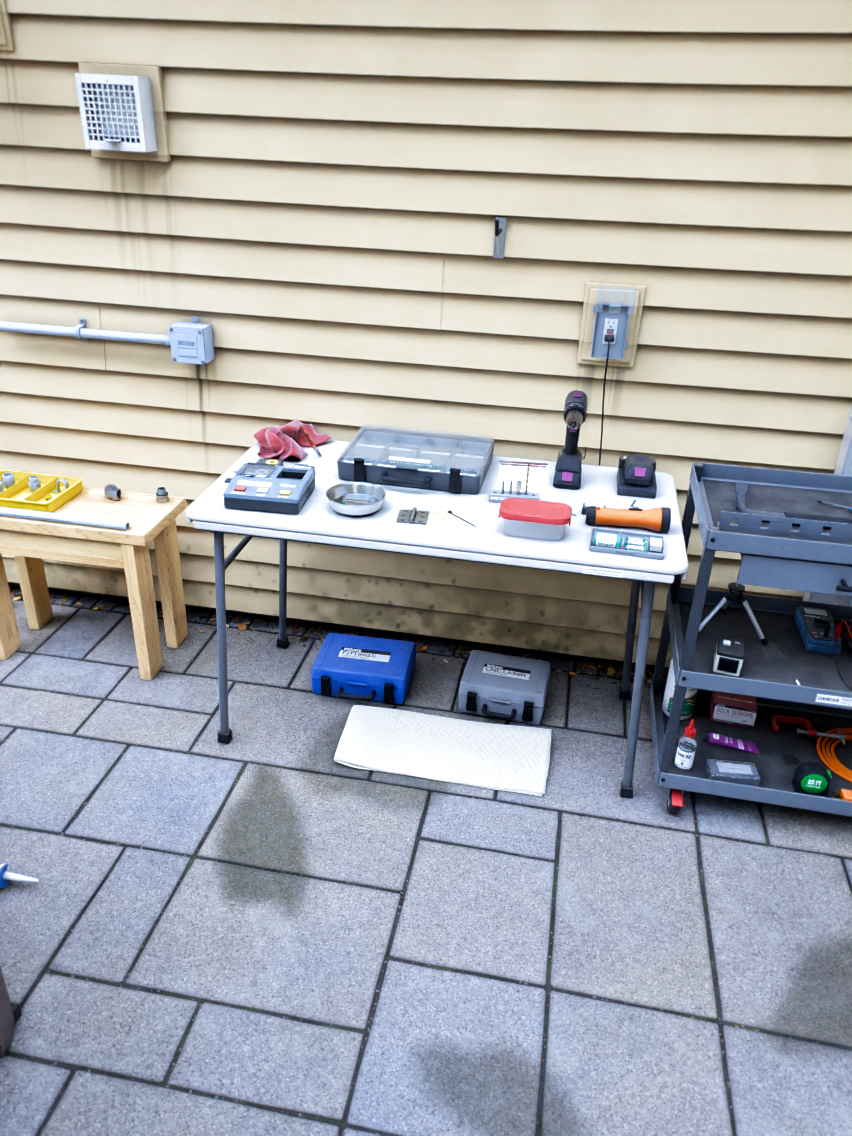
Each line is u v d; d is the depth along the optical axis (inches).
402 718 101.95
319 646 118.08
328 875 83.51
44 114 95.50
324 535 83.57
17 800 91.15
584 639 112.27
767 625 93.78
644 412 97.39
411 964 75.33
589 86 84.74
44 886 81.55
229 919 78.84
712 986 74.57
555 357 96.68
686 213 87.67
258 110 90.77
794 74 81.03
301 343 101.29
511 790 94.34
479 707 105.16
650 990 73.99
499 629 113.97
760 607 96.50
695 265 89.54
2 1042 66.63
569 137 86.94
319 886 82.35
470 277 94.49
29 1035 69.02
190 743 99.74
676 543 82.67
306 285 98.47
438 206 91.61
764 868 86.18
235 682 110.44
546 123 86.33
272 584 117.18
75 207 99.24
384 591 114.55
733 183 86.18
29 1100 64.74
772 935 79.34
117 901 80.26
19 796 91.66
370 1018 71.01
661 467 100.11
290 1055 68.06
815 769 87.99
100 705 105.57
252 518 84.62
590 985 74.17
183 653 115.65
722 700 98.44
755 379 93.70
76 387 109.39
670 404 96.64
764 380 93.58
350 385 102.41
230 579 118.08
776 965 76.63
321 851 86.11
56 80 93.56
